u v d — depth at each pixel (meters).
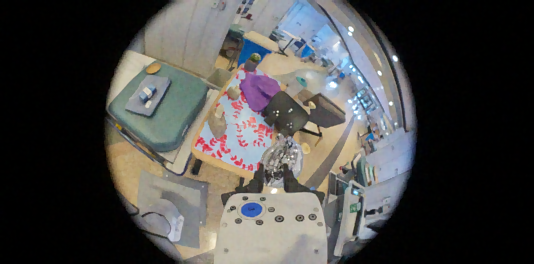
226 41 1.911
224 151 0.473
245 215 0.088
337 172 2.277
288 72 3.201
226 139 0.501
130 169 0.639
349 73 13.267
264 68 2.645
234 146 0.504
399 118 3.316
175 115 0.616
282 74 2.932
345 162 2.680
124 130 0.469
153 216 0.163
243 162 0.492
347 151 3.026
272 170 0.172
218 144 0.474
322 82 4.712
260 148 0.562
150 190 0.323
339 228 0.428
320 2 1.867
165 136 0.532
